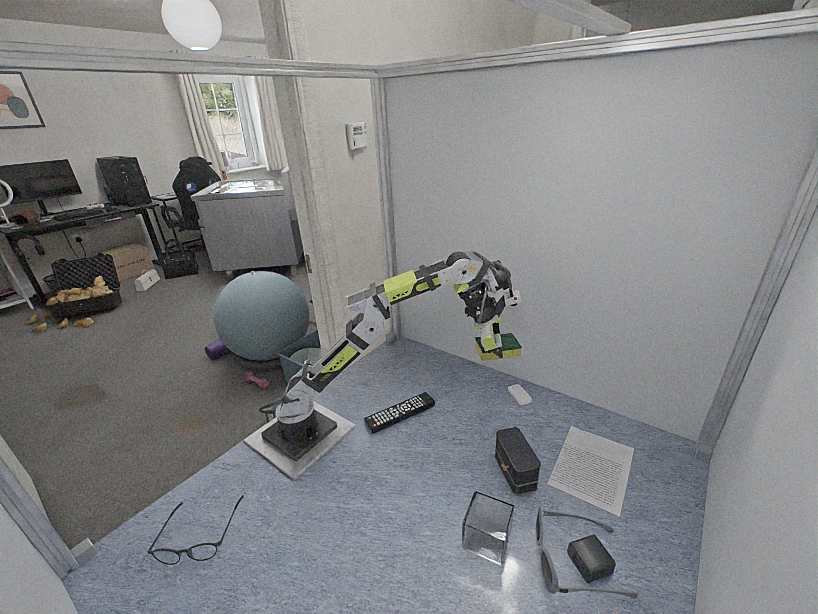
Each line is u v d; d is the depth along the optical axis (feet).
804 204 2.238
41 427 7.423
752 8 11.180
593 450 3.172
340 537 2.626
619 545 2.501
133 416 7.572
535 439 3.302
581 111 2.773
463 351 4.350
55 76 12.246
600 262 3.099
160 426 7.293
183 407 7.737
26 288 12.829
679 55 2.360
